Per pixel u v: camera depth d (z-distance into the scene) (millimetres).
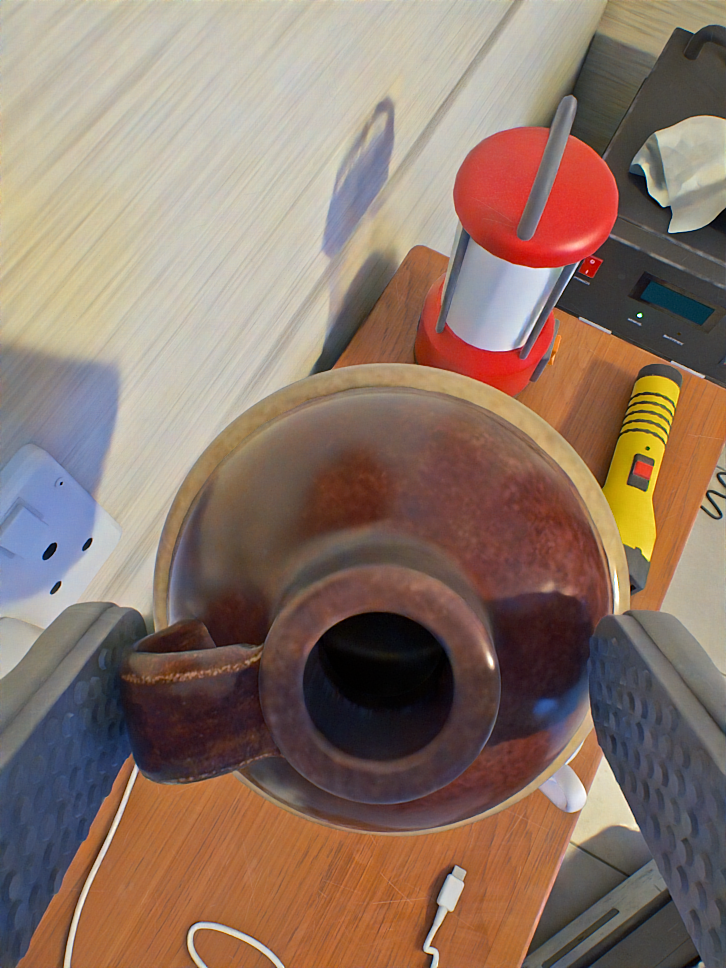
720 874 72
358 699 114
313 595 91
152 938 426
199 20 243
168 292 313
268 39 287
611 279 934
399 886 442
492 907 441
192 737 89
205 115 273
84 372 284
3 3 173
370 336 584
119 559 411
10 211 207
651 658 95
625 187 902
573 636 118
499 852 452
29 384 255
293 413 132
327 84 356
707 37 956
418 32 435
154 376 340
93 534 343
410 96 480
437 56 490
